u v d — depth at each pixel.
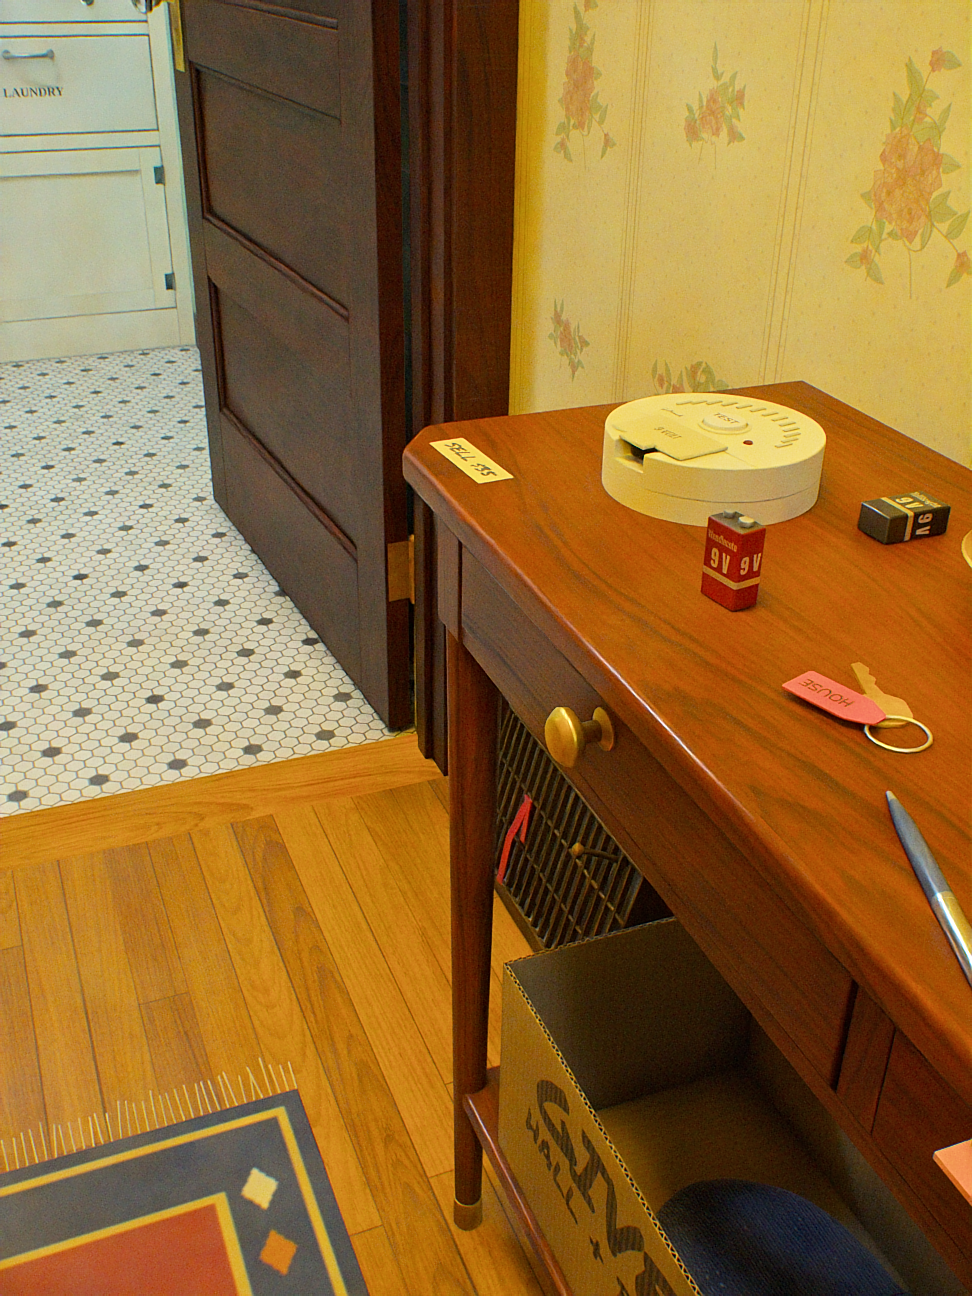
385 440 1.741
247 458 2.390
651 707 0.587
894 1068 0.505
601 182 1.301
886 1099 0.514
